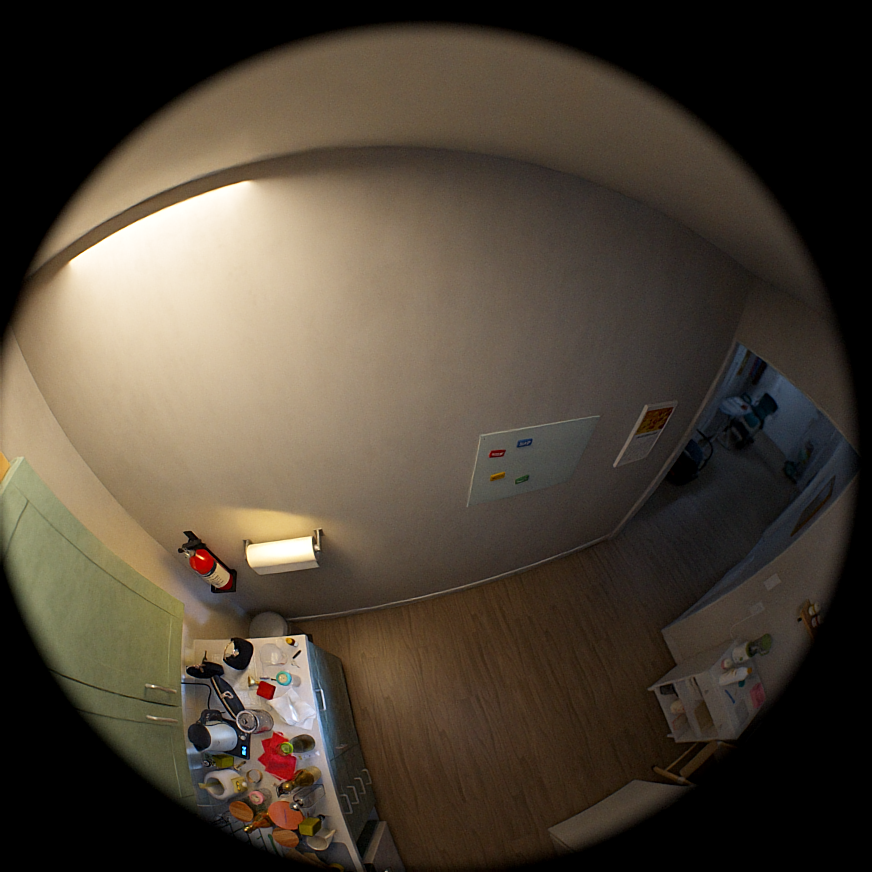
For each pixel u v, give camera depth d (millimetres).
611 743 1151
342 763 863
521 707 1476
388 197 478
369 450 950
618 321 831
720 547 2196
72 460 552
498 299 705
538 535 1817
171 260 415
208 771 533
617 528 2286
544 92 135
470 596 2117
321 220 479
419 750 1280
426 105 204
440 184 477
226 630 1311
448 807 955
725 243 511
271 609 1672
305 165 385
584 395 1034
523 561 2096
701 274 736
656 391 1146
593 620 1897
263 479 912
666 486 2872
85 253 287
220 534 1043
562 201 535
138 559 815
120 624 404
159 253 391
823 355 500
